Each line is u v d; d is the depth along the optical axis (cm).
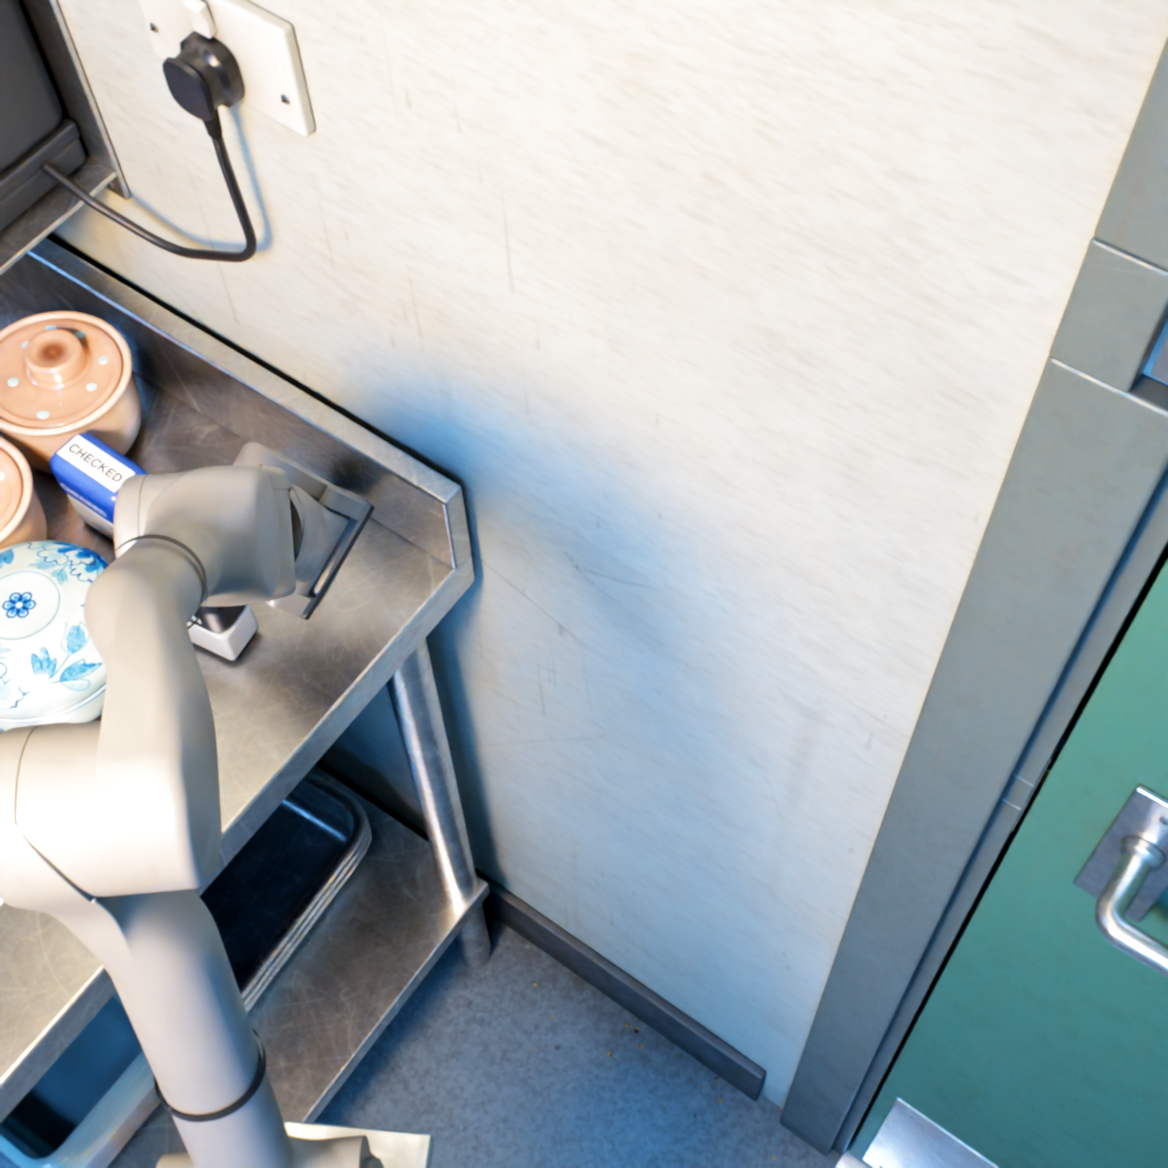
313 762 116.2
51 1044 104.6
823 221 73.0
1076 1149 139.5
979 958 122.6
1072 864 103.1
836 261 74.4
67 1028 105.3
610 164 79.3
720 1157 185.2
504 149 83.6
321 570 104.6
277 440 122.6
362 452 115.1
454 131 85.2
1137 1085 122.1
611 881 164.4
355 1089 189.8
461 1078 190.1
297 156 96.8
